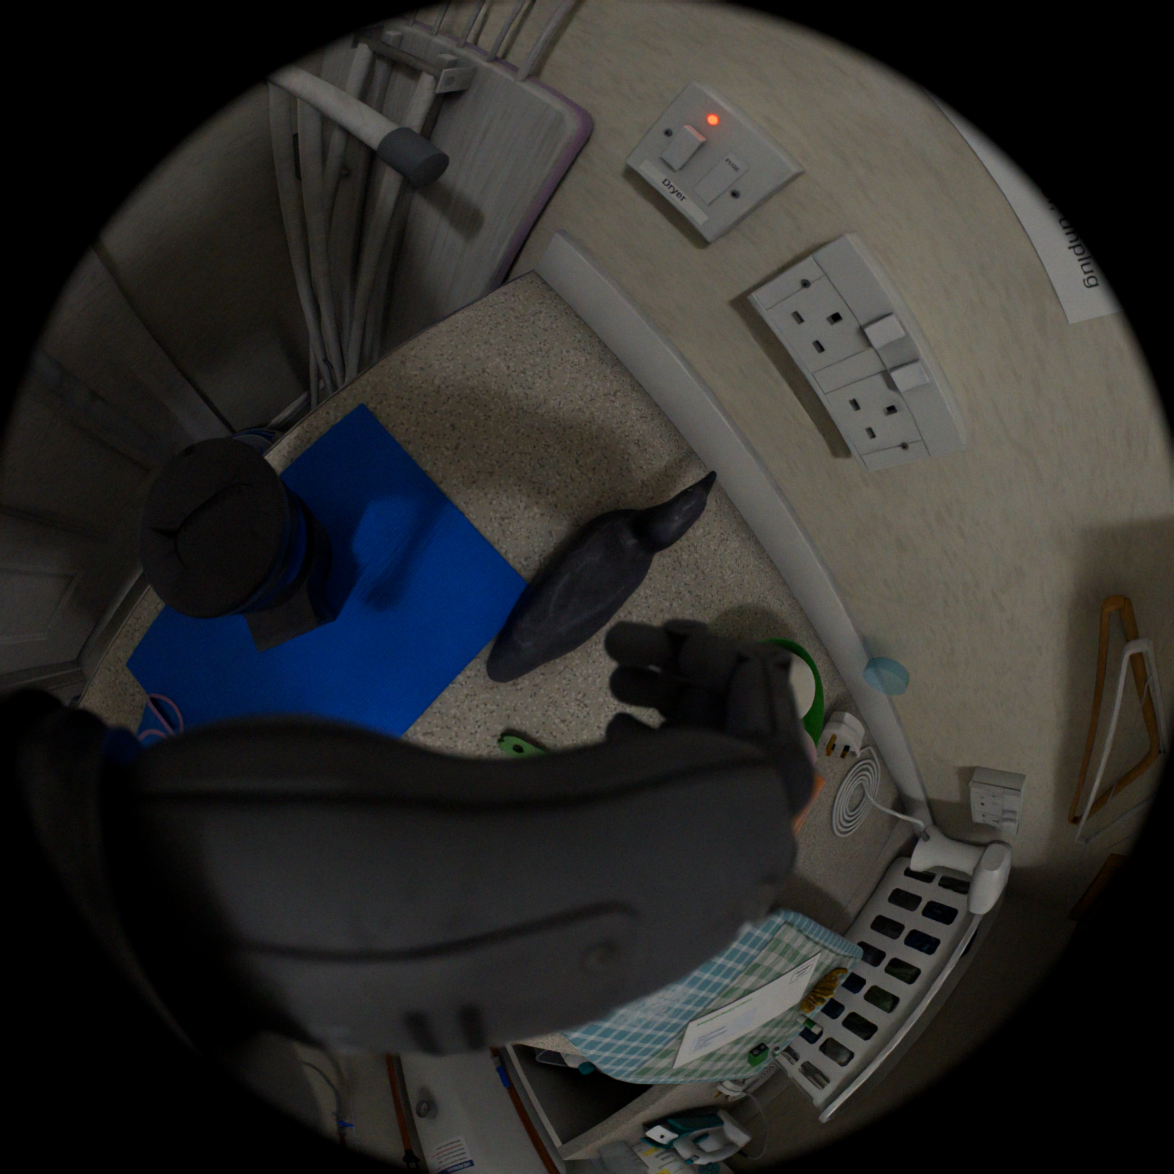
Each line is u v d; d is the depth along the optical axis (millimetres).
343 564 290
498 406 341
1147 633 137
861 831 558
